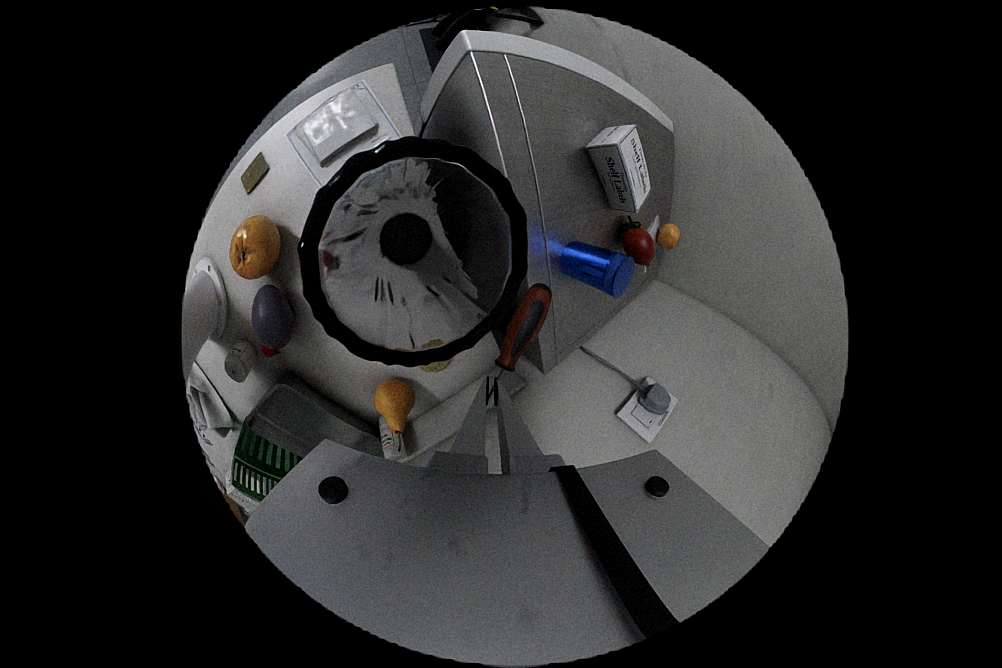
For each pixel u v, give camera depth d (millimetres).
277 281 97
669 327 399
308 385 170
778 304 167
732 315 333
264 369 109
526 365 428
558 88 73
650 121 132
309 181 71
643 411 272
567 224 190
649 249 225
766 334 228
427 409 363
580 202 180
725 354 287
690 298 449
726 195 184
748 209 148
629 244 242
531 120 94
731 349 287
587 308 320
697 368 298
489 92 63
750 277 233
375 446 291
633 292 431
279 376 132
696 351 326
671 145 193
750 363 237
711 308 396
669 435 235
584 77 63
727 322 342
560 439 294
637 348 385
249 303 72
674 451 212
